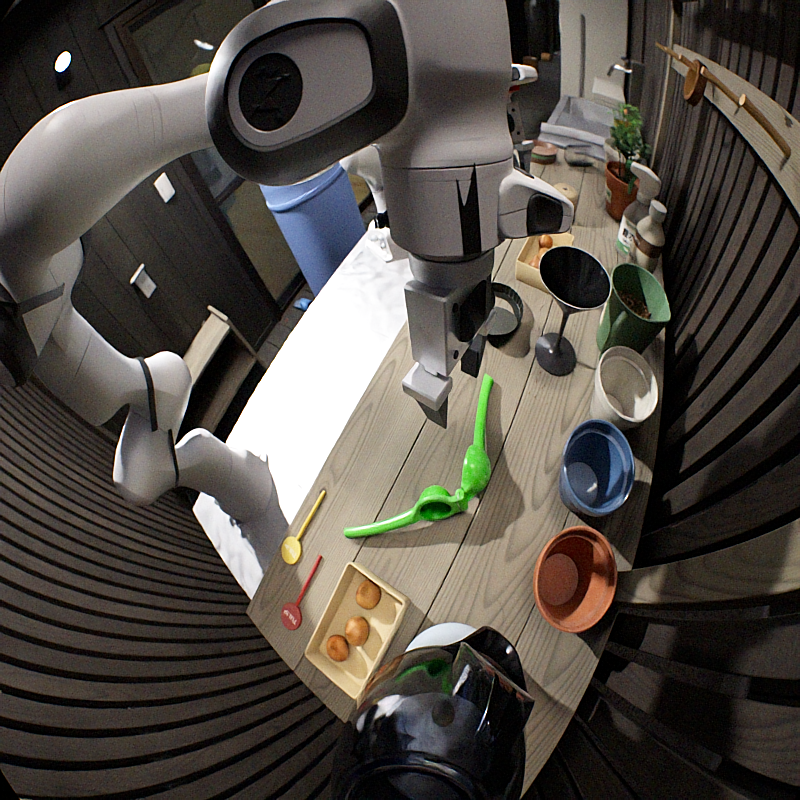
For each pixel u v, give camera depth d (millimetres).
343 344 821
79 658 211
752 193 162
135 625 459
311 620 401
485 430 476
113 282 898
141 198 882
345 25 73
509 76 108
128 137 112
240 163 112
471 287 212
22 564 180
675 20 207
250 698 602
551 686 288
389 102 102
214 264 1414
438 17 79
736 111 113
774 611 449
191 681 481
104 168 103
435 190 139
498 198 146
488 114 117
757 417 170
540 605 272
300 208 1235
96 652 272
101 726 147
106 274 849
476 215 147
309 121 99
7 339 81
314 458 691
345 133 108
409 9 78
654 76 662
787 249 103
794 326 103
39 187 54
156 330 1209
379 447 506
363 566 418
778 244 120
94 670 231
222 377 1613
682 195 454
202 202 1197
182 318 1339
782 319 125
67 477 551
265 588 436
